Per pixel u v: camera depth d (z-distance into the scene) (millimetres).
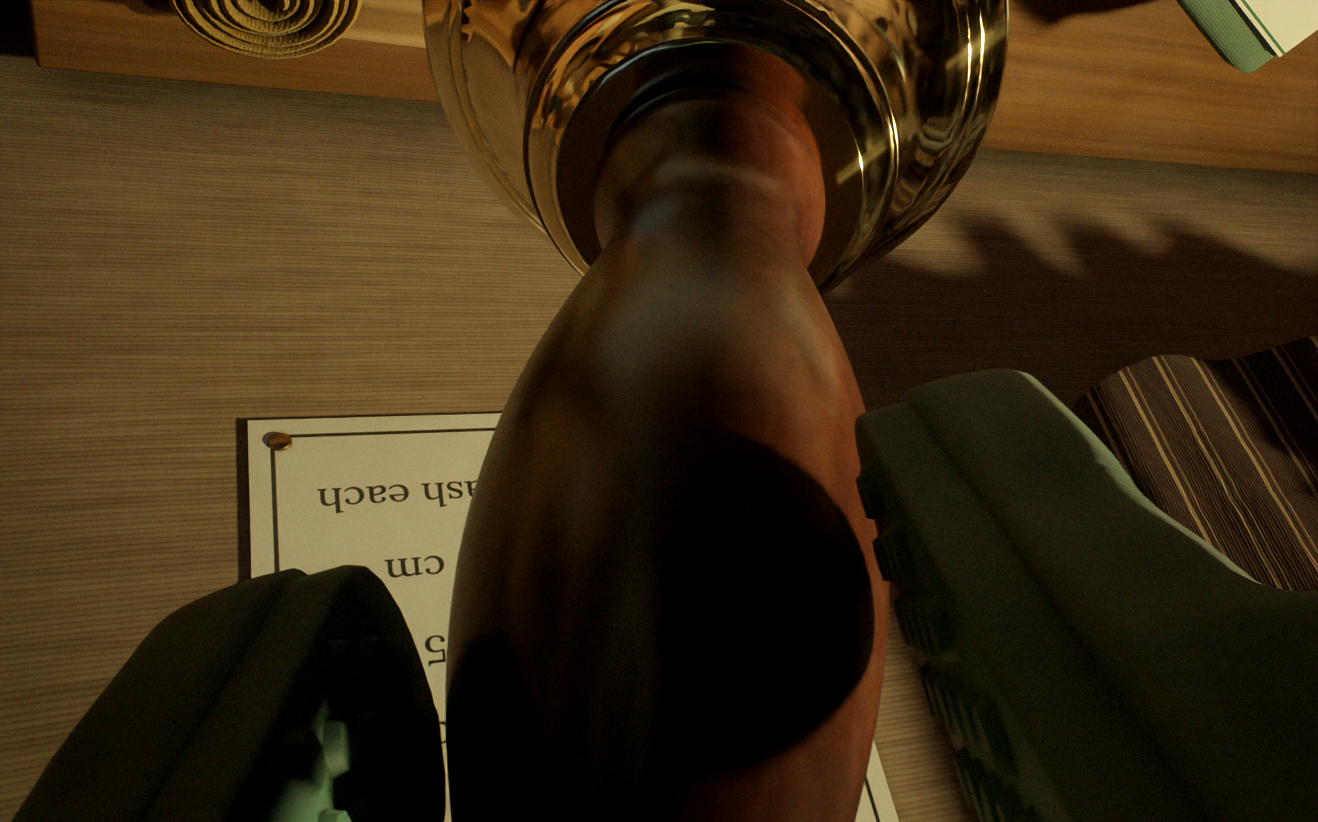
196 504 447
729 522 76
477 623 75
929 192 233
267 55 482
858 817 457
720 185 135
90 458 445
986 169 744
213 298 502
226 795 51
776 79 158
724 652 69
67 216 503
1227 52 624
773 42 158
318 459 472
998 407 69
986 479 61
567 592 72
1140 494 59
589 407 85
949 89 216
